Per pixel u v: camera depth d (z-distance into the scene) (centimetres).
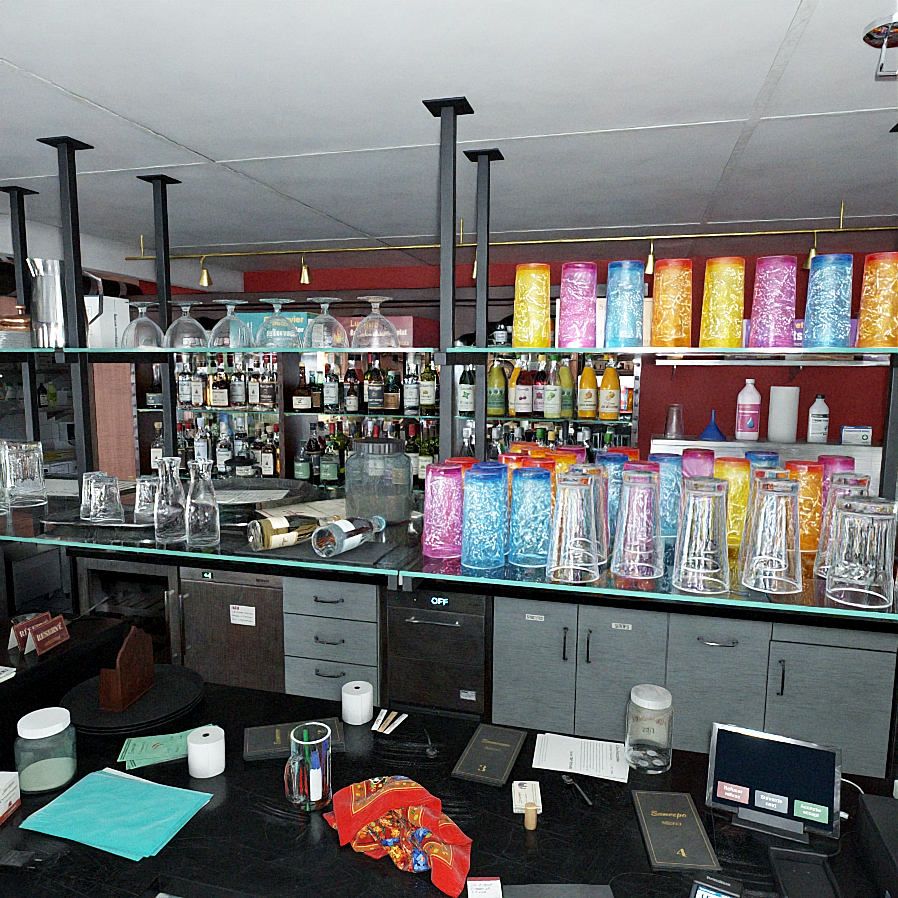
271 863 128.9
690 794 150.3
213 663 335.2
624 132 143.1
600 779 155.6
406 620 300.8
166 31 101.0
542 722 292.5
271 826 139.2
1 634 195.1
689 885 124.0
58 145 152.0
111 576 368.8
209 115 135.5
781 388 289.9
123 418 403.0
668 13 95.1
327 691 318.1
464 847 133.1
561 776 156.6
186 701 185.6
